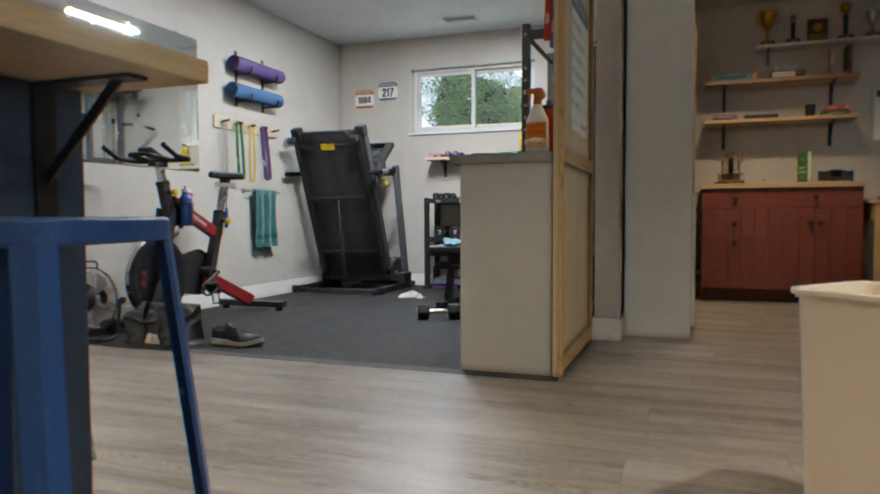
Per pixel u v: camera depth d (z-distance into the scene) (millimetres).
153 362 3089
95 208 4002
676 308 3645
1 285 926
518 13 5689
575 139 3088
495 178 2799
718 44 5550
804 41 5206
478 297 2848
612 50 3522
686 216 3606
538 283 2758
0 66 1006
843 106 5102
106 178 4074
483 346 2850
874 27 5174
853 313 1325
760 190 5135
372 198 5756
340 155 5699
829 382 1375
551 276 2739
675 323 3650
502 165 2786
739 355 3198
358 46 6650
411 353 3232
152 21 4403
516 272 2787
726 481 1676
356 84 6676
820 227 5010
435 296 5573
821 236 5010
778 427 2104
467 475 1721
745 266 5195
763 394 2495
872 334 1297
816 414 1403
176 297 879
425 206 6124
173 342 914
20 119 1102
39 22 845
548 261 2740
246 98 5188
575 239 3125
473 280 2852
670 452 1884
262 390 2579
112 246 4123
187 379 892
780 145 5430
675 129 3605
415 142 6493
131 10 4238
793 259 5080
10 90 1085
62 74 1063
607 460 1824
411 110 6525
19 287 634
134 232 788
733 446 1931
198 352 3303
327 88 6515
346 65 6704
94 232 713
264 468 1774
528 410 2299
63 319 1182
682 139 3595
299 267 6091
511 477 1707
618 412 2272
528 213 2759
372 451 1901
